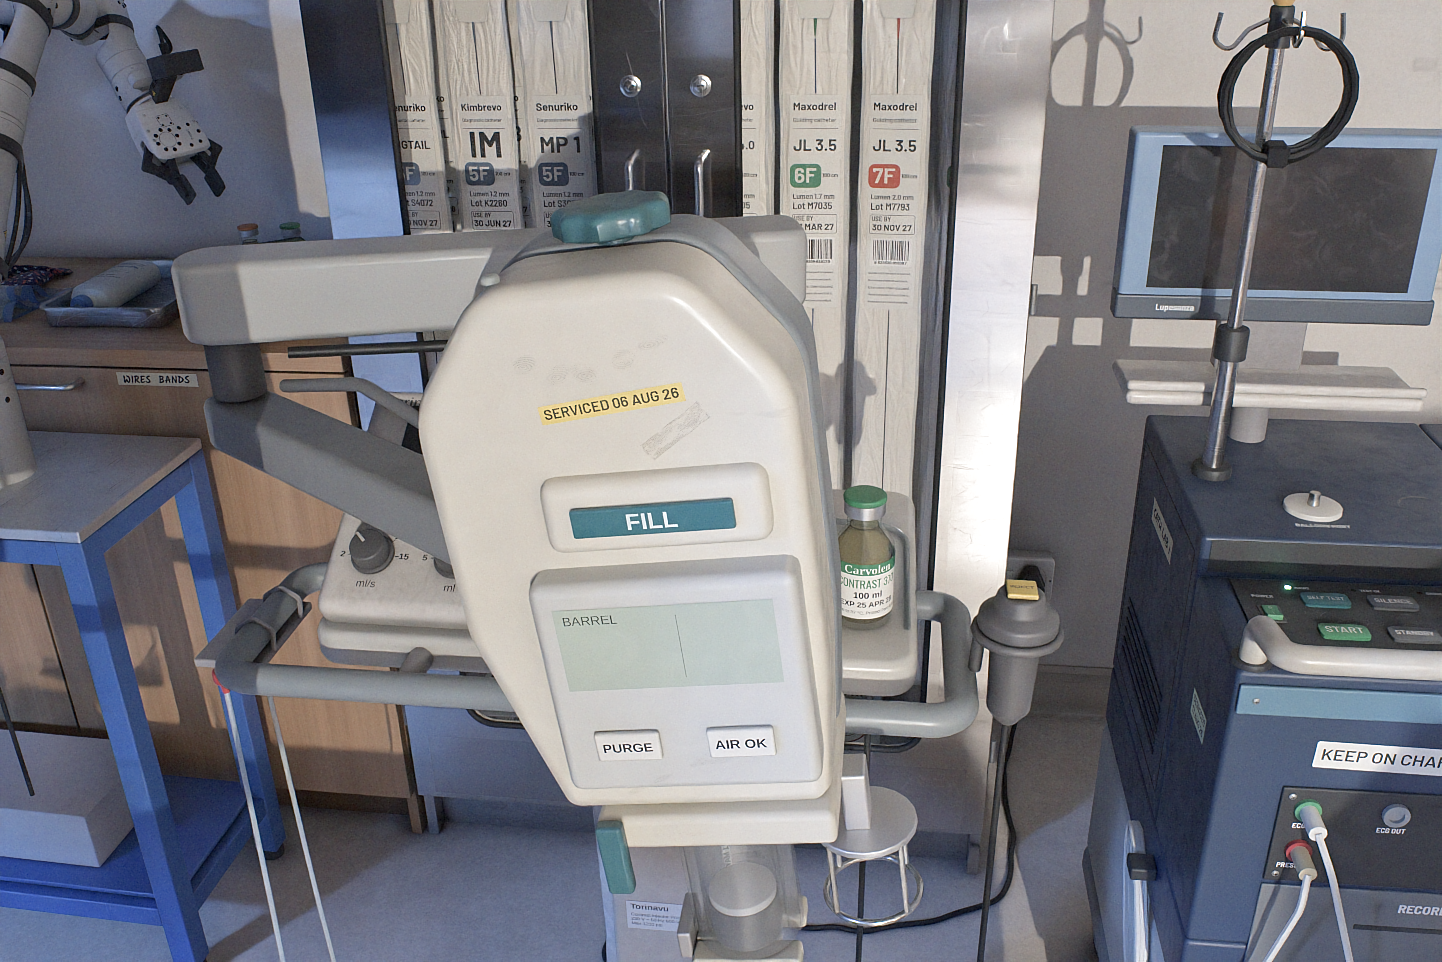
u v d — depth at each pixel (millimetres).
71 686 2144
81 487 1703
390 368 1805
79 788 1944
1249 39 1931
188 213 2285
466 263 1002
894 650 964
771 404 613
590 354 613
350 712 2086
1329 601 1244
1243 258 1317
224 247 1023
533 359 618
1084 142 2030
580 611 651
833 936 1973
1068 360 2188
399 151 1668
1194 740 1294
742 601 635
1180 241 1418
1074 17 1952
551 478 644
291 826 2232
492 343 617
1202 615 1283
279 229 2275
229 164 2235
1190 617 1339
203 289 982
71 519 1615
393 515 898
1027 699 934
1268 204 1388
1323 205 1380
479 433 640
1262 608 1238
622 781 695
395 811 2254
